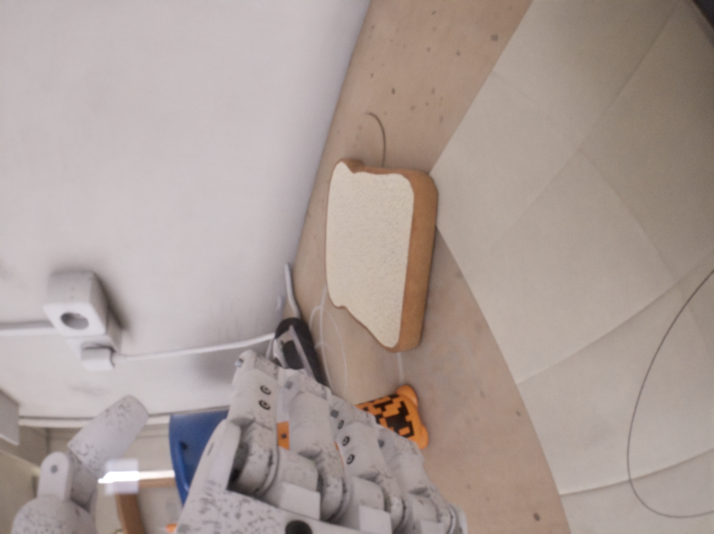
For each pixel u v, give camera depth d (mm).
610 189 77
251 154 275
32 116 148
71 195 219
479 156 126
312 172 316
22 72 117
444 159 146
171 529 1164
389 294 174
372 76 198
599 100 74
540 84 93
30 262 239
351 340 258
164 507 1408
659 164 61
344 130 242
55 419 515
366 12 195
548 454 98
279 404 439
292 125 267
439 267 158
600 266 83
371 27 191
